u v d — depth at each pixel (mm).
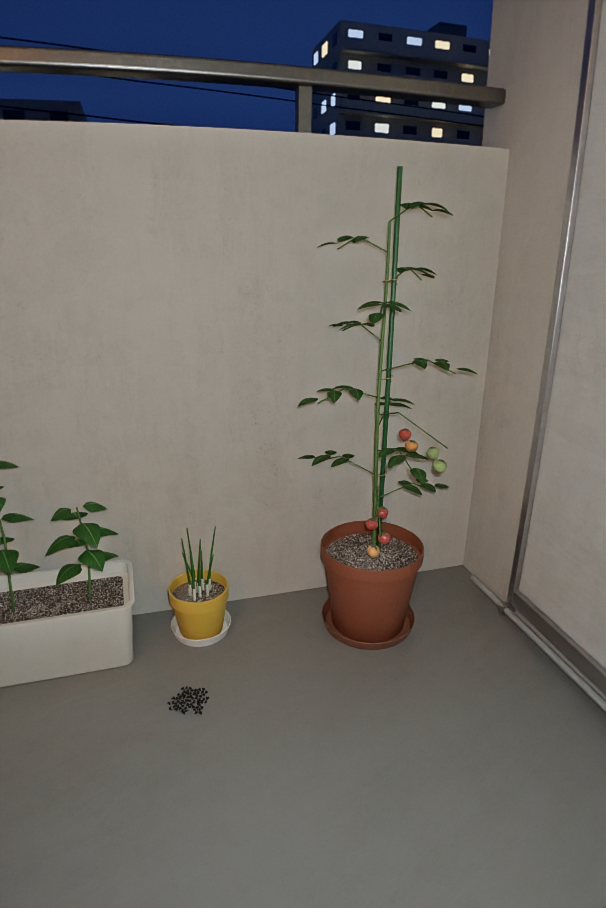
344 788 956
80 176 1066
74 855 833
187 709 1121
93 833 868
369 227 1252
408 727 1084
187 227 1150
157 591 1406
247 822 894
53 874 803
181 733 1064
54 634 1146
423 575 1597
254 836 872
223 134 1110
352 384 1367
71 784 951
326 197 1205
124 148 1070
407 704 1140
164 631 1351
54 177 1054
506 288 1344
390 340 1173
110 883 795
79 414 1214
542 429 1245
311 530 1471
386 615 1279
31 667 1160
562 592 1231
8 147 1016
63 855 832
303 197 1192
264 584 1486
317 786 959
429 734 1067
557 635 1236
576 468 1161
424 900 780
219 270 1195
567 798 933
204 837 868
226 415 1306
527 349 1290
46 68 1026
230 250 1188
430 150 1232
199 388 1267
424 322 1365
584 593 1165
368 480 1468
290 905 773
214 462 1335
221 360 1260
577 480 1161
